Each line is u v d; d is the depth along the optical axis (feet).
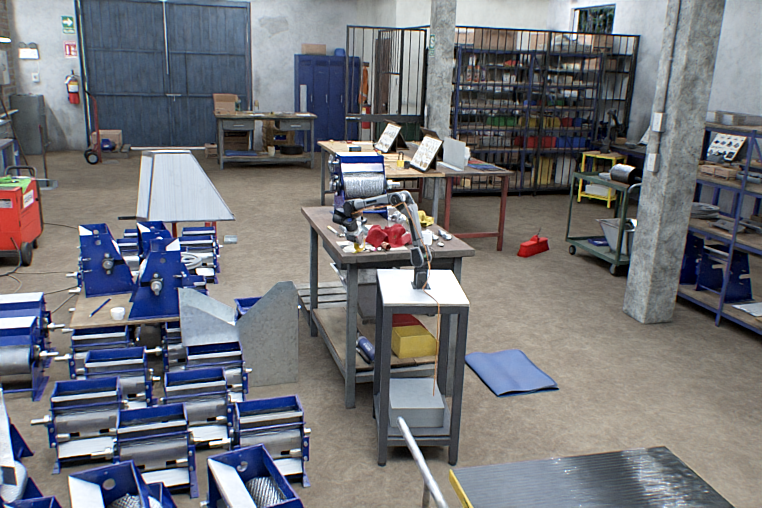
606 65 31.015
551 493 6.034
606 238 20.287
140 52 39.759
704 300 16.237
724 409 11.972
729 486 9.748
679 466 6.509
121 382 10.559
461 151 20.859
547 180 30.707
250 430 8.914
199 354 11.172
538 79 36.279
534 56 28.906
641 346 14.569
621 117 31.628
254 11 40.492
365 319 13.489
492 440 10.730
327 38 42.179
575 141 30.943
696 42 14.035
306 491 9.305
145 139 41.223
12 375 12.283
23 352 11.417
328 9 41.696
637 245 15.859
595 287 18.367
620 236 18.796
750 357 14.201
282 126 35.046
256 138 42.677
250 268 18.942
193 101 41.397
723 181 15.504
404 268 19.443
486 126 29.835
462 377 9.600
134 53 39.681
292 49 41.759
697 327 15.761
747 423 11.520
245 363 12.002
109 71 39.570
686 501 5.986
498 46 28.503
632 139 30.949
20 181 19.048
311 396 11.918
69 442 9.530
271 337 12.013
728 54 25.336
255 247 21.028
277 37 41.300
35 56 37.615
